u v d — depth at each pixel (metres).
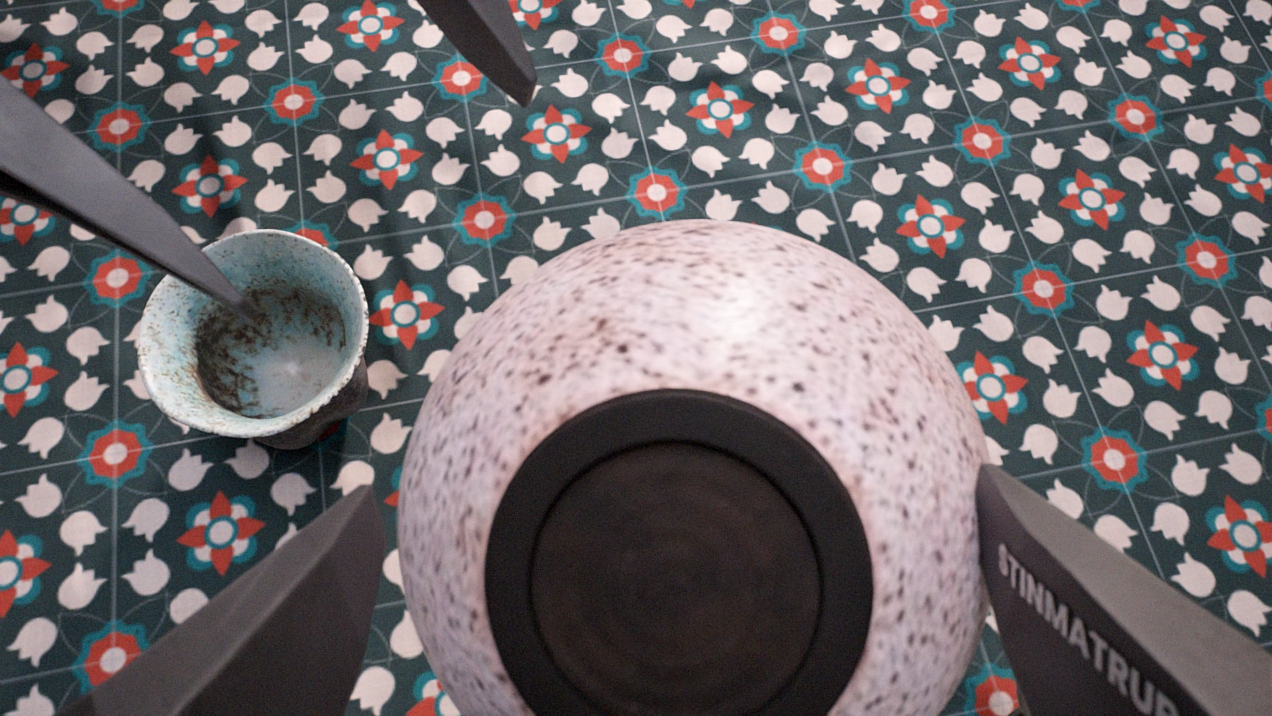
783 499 0.095
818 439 0.096
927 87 0.401
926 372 0.115
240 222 0.365
